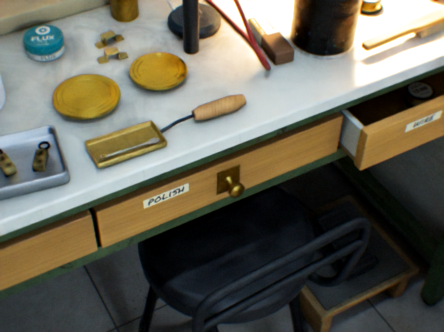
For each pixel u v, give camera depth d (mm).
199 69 1049
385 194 1851
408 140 1118
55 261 959
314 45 1055
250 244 1263
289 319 1791
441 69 1144
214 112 958
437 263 1716
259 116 977
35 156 895
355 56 1075
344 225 1139
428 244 1737
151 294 1467
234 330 1767
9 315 1791
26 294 1836
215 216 1308
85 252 979
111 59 1063
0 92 974
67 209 882
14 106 986
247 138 971
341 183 2124
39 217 866
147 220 1002
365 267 1725
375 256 1746
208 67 1053
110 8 1159
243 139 968
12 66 1048
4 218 844
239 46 1090
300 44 1070
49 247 935
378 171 1970
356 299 1699
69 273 1883
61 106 961
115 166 906
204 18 1106
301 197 2083
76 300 1824
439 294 1790
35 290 1845
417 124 1100
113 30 1116
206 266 1228
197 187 1011
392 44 1098
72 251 964
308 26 1039
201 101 998
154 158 917
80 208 926
